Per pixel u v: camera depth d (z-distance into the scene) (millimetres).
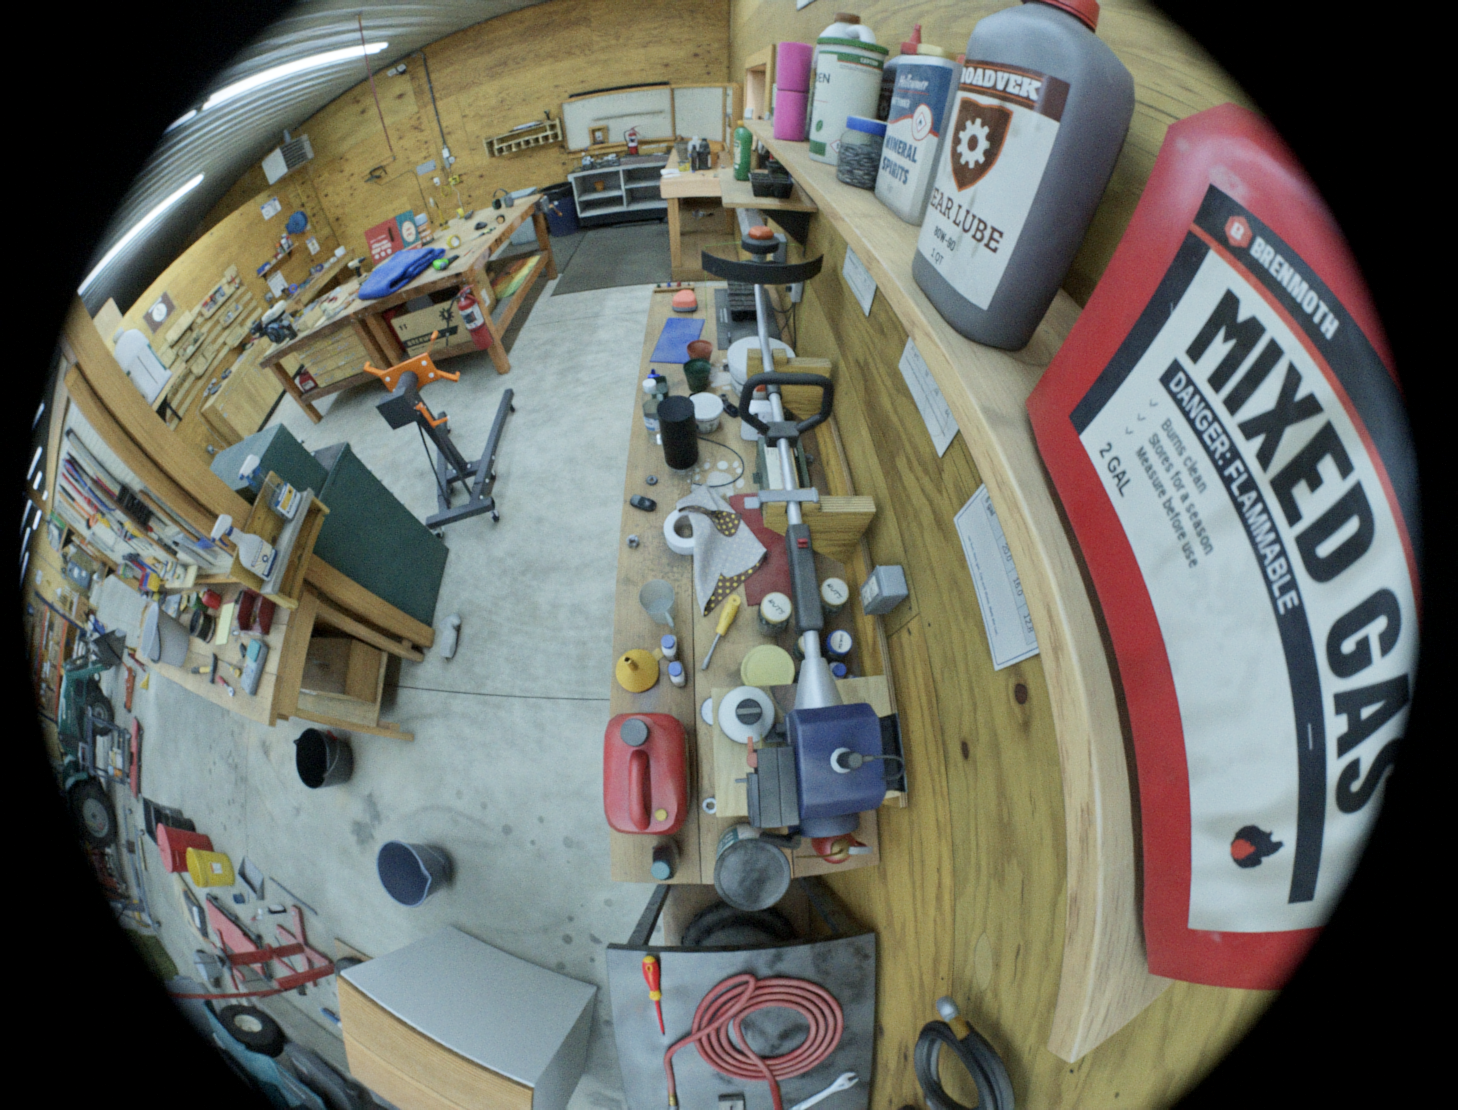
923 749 604
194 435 1845
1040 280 135
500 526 2129
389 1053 366
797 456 1059
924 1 164
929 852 534
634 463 1178
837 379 994
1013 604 397
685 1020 557
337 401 2807
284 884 1038
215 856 828
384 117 1963
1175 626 73
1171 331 60
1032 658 364
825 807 452
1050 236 113
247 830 1119
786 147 458
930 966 435
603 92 2658
